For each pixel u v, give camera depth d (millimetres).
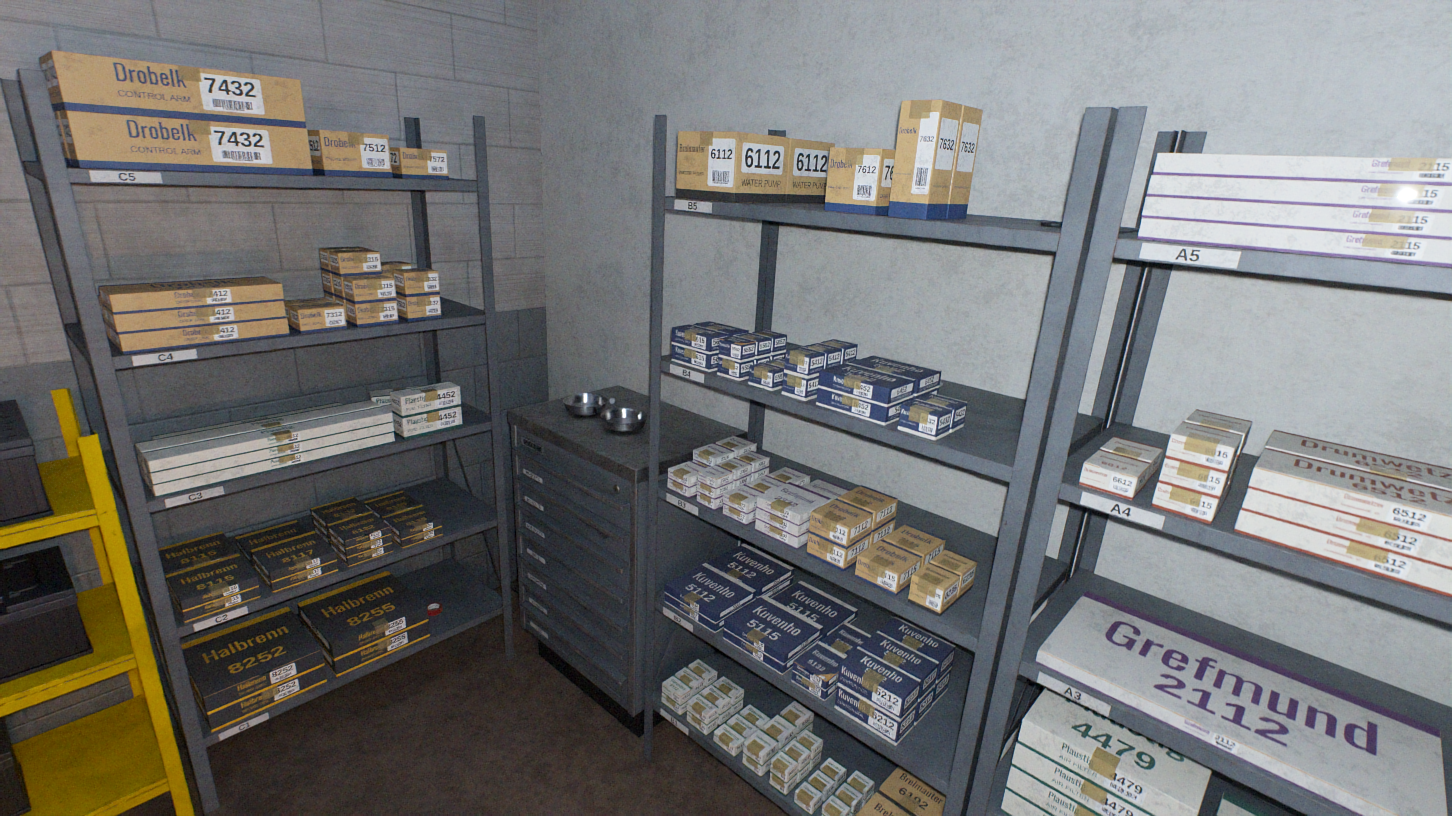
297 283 2202
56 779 1865
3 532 1508
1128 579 1564
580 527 2188
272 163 1706
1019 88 1508
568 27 2447
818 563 1577
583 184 2569
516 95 2571
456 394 2222
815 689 1683
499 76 2506
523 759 2207
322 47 2090
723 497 1763
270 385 2220
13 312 1753
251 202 2059
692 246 2261
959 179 1311
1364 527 930
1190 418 1136
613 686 2251
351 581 2584
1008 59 1511
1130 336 1462
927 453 1332
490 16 2429
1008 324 1628
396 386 2520
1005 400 1609
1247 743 1081
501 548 2485
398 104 2285
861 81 1750
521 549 2477
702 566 2103
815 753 1909
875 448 1946
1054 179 1498
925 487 1865
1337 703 1179
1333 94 1180
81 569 1987
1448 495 932
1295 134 1223
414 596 2388
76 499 1677
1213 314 1357
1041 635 1366
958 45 1575
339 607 2308
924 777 1497
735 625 1837
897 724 1535
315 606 2307
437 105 2375
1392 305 1185
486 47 2446
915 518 1815
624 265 2507
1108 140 1037
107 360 1558
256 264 2108
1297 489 970
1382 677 1296
